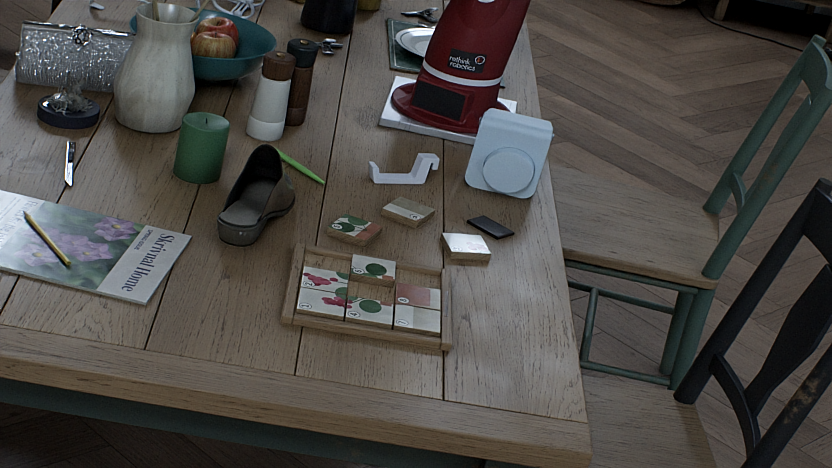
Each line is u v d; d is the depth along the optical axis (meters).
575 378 2.019
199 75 2.593
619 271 3.047
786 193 4.679
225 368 1.875
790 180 4.783
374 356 1.970
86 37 2.498
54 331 1.872
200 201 2.264
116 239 2.099
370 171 2.440
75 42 2.497
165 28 2.351
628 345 3.620
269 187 2.322
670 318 3.785
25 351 1.819
